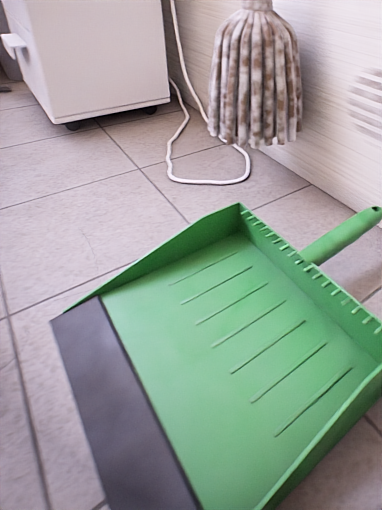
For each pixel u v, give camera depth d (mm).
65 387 304
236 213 467
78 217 495
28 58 715
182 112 836
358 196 526
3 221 481
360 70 466
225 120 502
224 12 666
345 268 438
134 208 518
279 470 259
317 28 504
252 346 341
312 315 374
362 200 522
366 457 272
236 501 243
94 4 642
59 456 263
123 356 322
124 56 705
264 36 454
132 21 691
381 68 442
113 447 267
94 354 326
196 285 400
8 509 237
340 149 529
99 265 423
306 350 340
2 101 839
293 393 306
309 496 251
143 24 706
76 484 250
